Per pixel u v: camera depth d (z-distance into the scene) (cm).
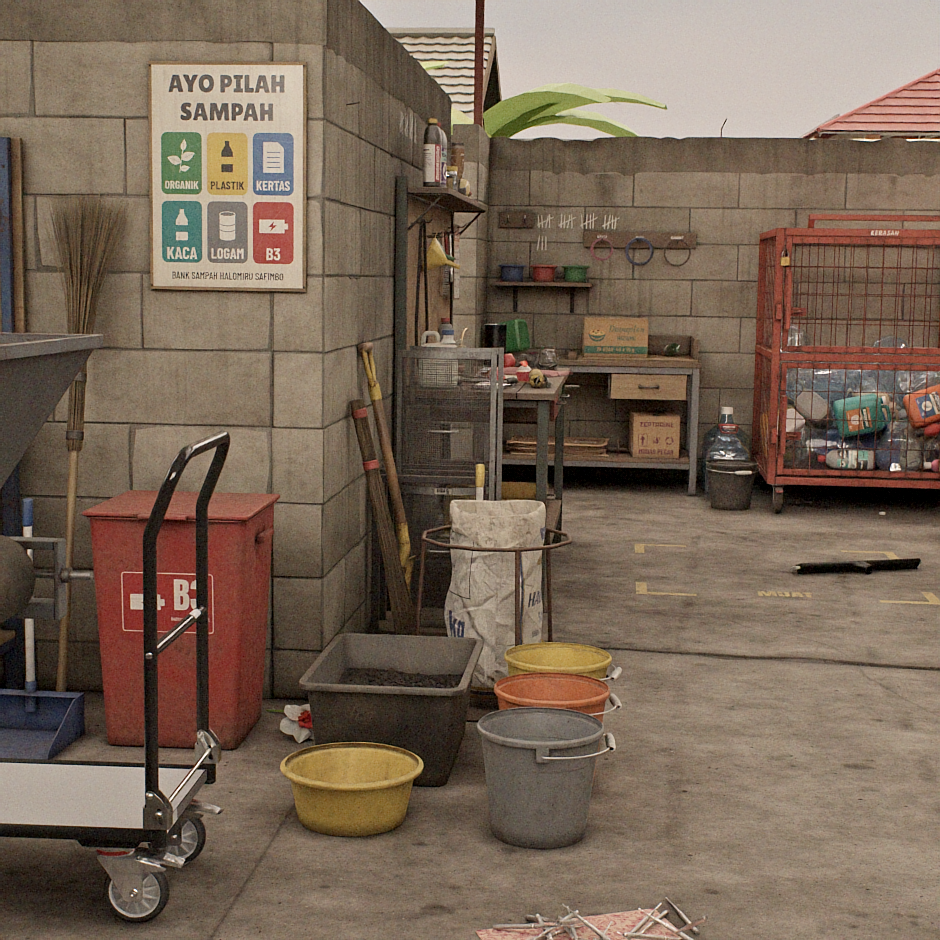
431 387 518.5
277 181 431.5
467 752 403.3
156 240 436.7
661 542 728.6
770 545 725.3
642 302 936.5
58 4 432.5
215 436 302.9
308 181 432.0
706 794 373.5
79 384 429.8
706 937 292.6
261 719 430.0
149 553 280.4
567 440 915.4
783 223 923.2
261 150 430.9
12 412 228.7
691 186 925.7
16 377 222.0
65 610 250.0
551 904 306.7
